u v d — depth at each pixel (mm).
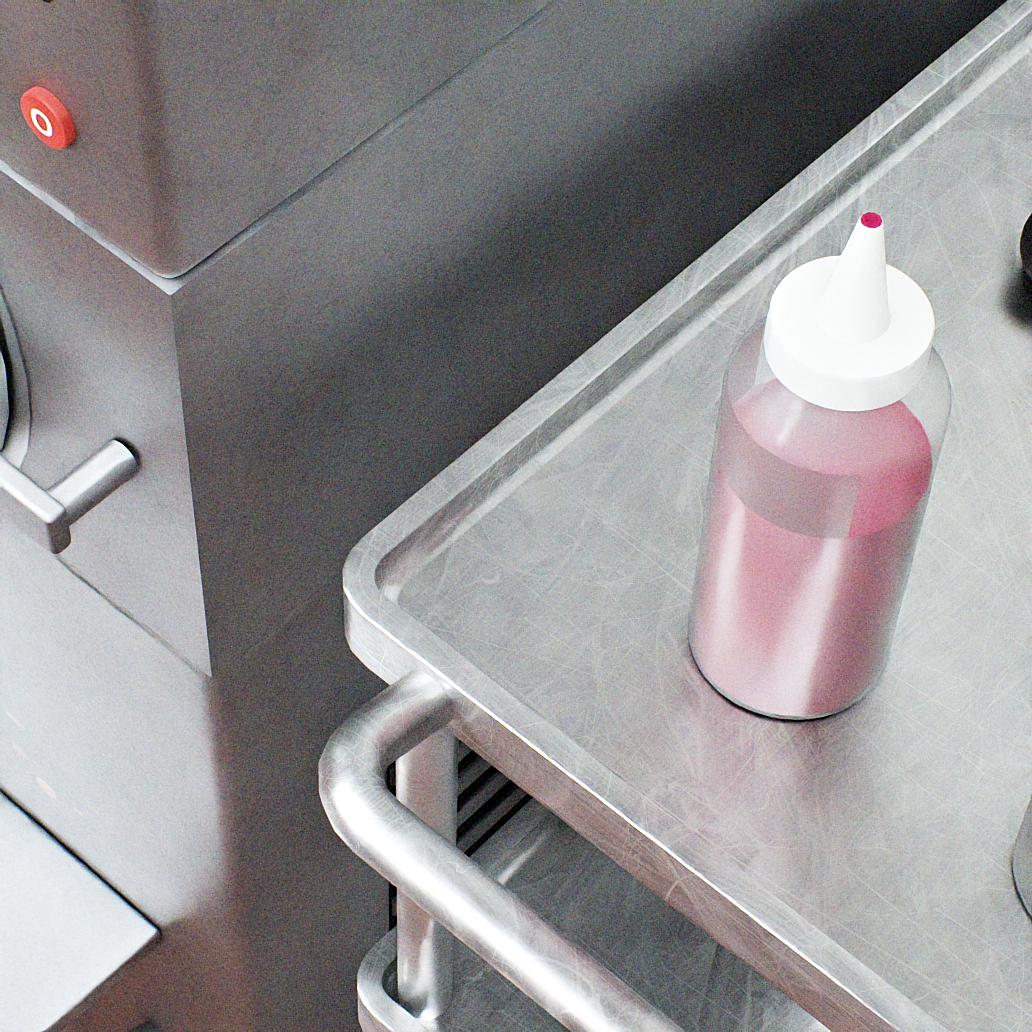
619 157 1121
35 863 1393
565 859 1355
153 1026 1489
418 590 1042
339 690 1216
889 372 869
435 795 1133
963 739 1009
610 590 1045
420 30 945
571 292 1161
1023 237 1138
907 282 891
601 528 1062
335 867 1335
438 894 940
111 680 1198
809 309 883
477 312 1104
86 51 856
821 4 1186
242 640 1114
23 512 1007
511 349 1149
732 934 962
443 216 1036
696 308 1123
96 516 1091
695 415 1097
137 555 1086
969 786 997
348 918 1389
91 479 1014
